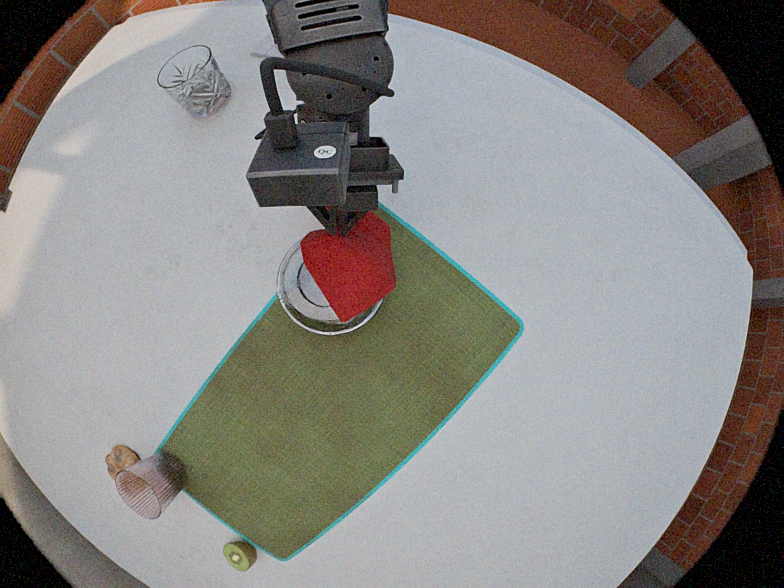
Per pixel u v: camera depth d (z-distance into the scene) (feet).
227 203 1.204
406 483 1.158
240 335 1.183
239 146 1.214
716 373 1.163
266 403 1.159
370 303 0.946
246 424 1.156
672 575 1.712
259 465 1.149
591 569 1.118
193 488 1.142
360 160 0.691
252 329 1.170
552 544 1.136
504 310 1.171
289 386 1.162
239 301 1.188
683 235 1.196
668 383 1.166
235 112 1.222
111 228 1.204
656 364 1.171
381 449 1.151
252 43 1.241
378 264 0.973
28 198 1.221
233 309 1.187
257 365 1.165
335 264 0.931
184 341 1.182
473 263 1.191
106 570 1.065
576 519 1.141
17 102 0.916
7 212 1.221
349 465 1.149
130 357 1.180
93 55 1.273
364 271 0.945
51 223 1.210
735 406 3.153
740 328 1.172
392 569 1.138
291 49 0.384
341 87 0.445
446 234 1.196
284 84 1.226
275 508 1.140
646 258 1.191
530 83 1.227
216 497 1.141
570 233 1.196
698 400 1.159
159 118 1.226
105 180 1.215
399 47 1.234
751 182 3.319
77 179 1.218
